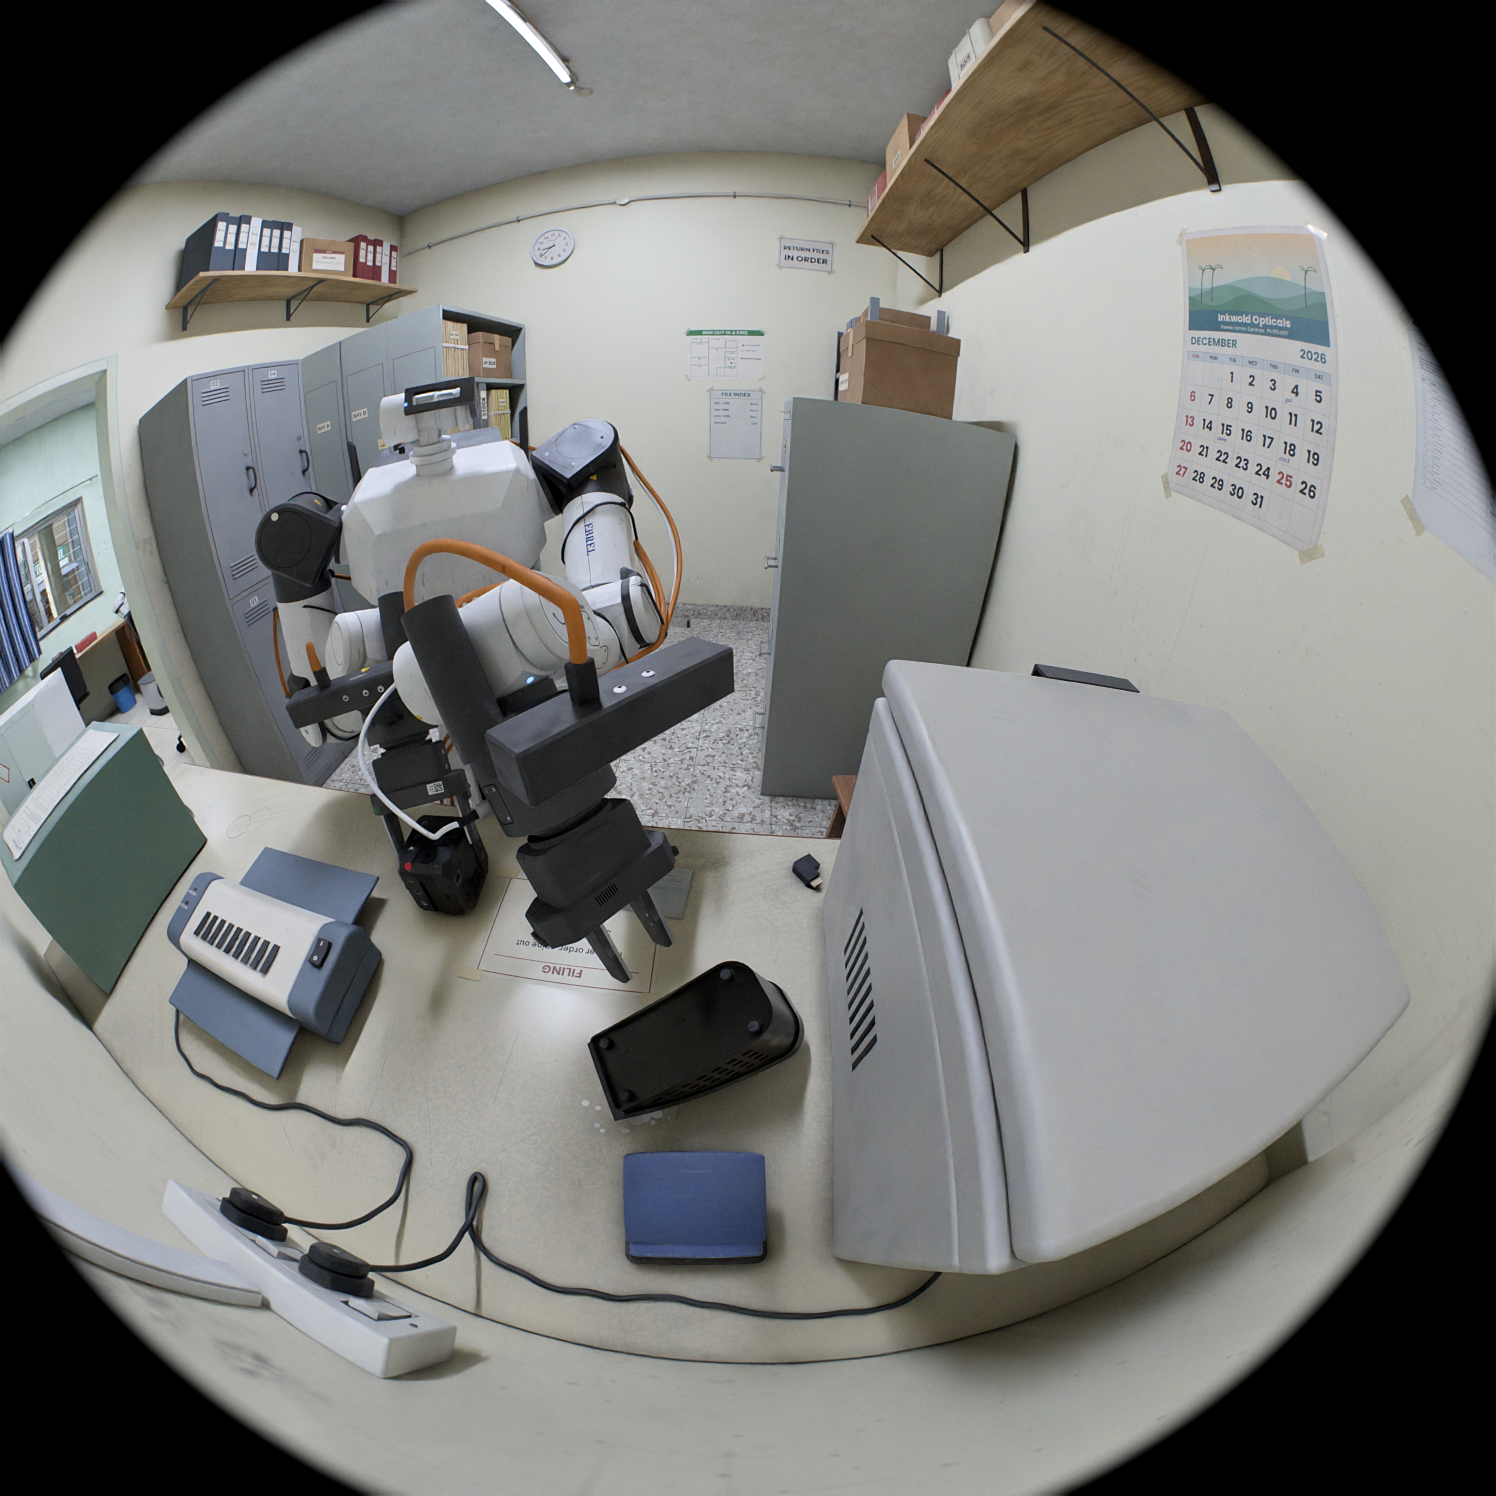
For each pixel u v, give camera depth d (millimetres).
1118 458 669
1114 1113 111
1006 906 192
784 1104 395
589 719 197
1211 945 158
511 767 185
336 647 451
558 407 2412
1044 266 669
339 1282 105
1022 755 281
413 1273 216
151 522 938
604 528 573
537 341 2152
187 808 568
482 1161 326
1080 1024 143
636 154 1354
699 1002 399
